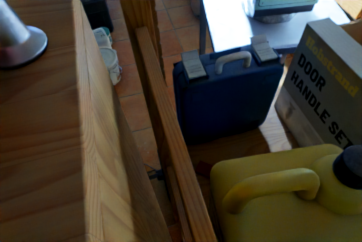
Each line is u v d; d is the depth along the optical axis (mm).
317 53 473
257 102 542
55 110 164
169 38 2270
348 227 300
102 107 244
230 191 298
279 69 476
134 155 437
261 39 484
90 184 143
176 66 486
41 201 132
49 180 138
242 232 300
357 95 412
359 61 417
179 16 2443
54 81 179
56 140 152
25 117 162
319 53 468
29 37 189
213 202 369
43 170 141
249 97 519
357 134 433
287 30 885
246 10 937
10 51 182
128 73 2048
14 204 131
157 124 651
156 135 689
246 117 577
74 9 232
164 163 830
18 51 183
